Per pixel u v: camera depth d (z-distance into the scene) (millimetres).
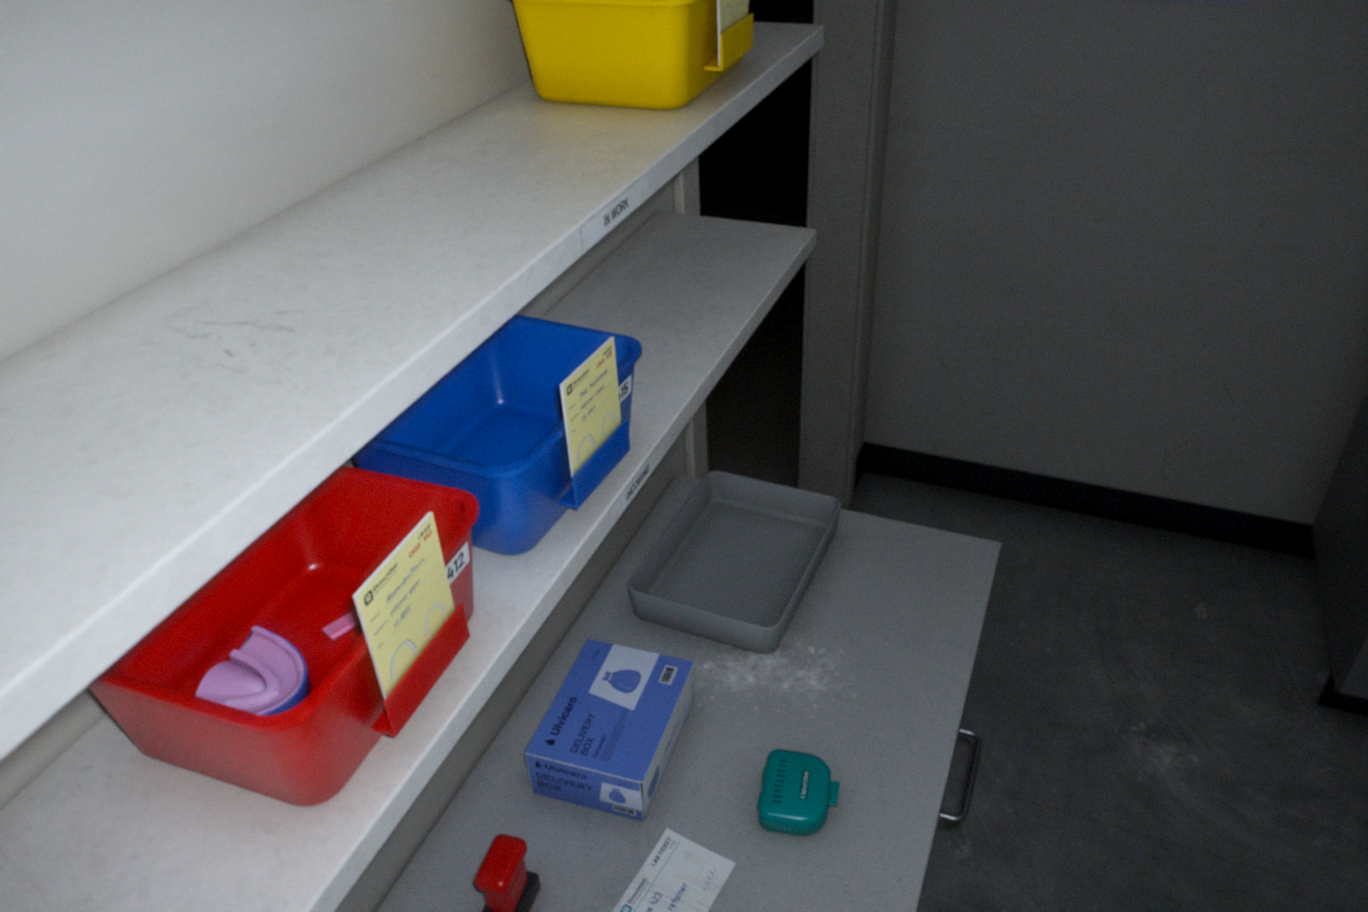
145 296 555
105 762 568
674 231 1165
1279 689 2234
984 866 1912
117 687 501
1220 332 2364
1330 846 1918
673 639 1184
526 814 996
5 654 331
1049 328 2517
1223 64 2070
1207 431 2506
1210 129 2143
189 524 384
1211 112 2125
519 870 884
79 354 502
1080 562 2601
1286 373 2357
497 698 1073
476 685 606
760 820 964
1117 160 2246
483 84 840
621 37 774
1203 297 2335
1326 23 1967
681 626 1184
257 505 406
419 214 640
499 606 660
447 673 614
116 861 516
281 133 645
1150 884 1869
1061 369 2564
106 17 520
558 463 696
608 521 747
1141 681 2268
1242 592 2489
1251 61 2048
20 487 409
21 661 328
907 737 1055
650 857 950
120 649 357
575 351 800
